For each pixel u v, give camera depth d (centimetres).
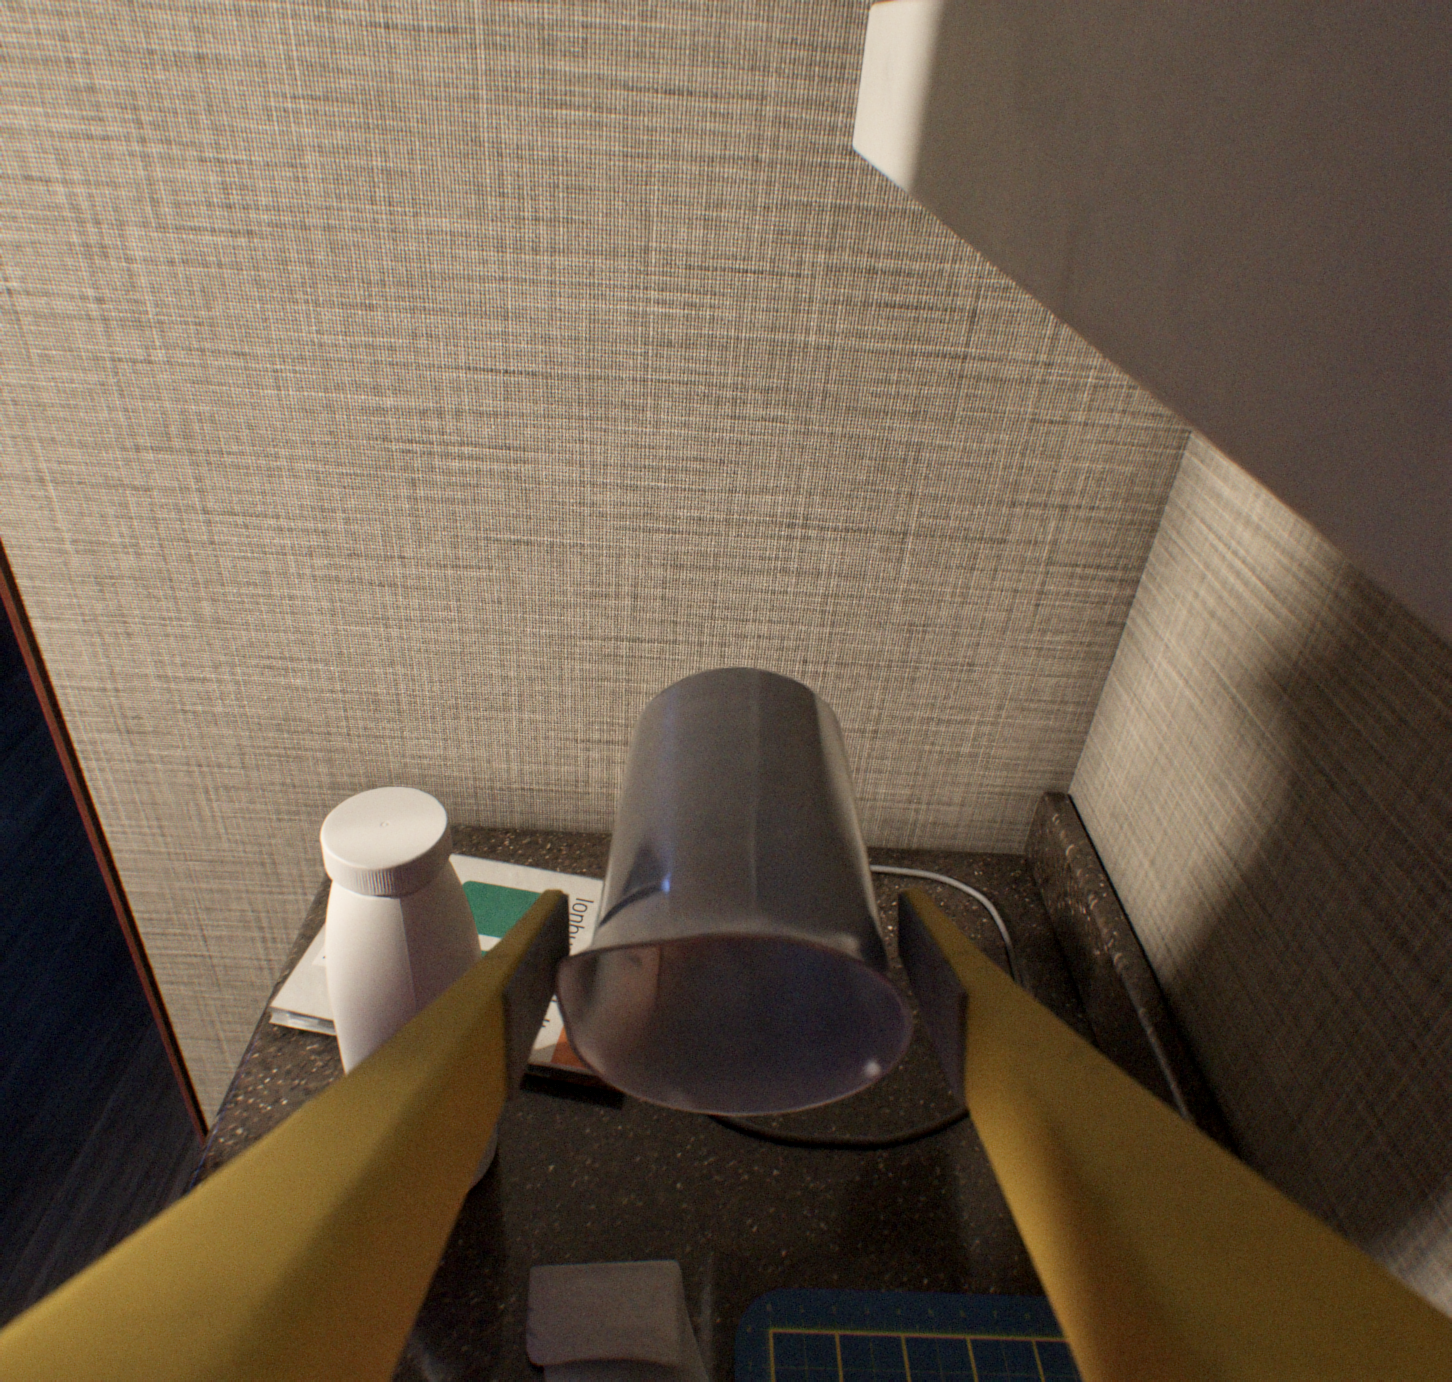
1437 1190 30.8
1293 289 9.2
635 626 54.1
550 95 40.5
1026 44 17.3
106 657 55.2
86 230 43.3
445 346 46.0
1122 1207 8.4
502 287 44.6
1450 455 7.2
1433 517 7.4
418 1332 37.8
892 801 60.9
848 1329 38.6
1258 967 40.5
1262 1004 40.1
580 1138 44.7
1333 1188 35.4
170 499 50.1
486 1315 38.4
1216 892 43.8
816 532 51.1
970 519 50.7
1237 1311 7.1
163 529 51.0
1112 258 13.3
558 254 43.8
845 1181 43.9
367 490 49.8
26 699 232.4
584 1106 46.1
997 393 47.2
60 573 52.4
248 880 64.6
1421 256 7.6
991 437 48.3
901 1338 38.5
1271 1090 39.2
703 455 48.8
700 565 52.1
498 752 58.8
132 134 41.3
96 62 39.9
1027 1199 10.6
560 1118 45.5
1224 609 44.4
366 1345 8.4
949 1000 13.9
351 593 53.0
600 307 45.0
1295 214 9.3
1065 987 53.8
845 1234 41.9
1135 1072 46.5
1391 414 7.9
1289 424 9.2
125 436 48.3
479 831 61.0
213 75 40.1
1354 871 35.2
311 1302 7.5
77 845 194.4
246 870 64.1
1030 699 56.8
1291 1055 38.1
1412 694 32.9
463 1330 37.9
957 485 49.7
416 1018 12.5
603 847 60.5
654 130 41.2
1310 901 37.5
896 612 53.7
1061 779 59.9
